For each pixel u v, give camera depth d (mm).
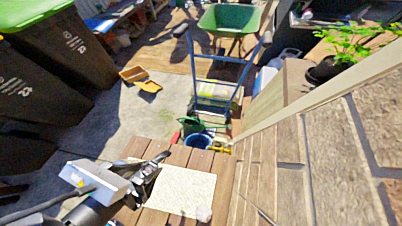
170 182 531
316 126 202
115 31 2146
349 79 188
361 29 445
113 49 2061
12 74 885
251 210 324
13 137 999
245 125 1245
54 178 1201
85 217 179
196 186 522
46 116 1158
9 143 978
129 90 1763
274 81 853
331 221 143
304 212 177
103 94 1731
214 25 1854
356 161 136
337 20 1064
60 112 1258
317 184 172
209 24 1728
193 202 494
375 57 162
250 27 1649
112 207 200
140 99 1678
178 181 533
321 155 179
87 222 177
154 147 614
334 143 166
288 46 1547
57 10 978
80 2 1832
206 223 465
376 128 127
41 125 1496
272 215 239
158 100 1666
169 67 2004
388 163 112
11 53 851
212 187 519
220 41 2364
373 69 161
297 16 1123
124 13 1978
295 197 200
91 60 1381
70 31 1119
